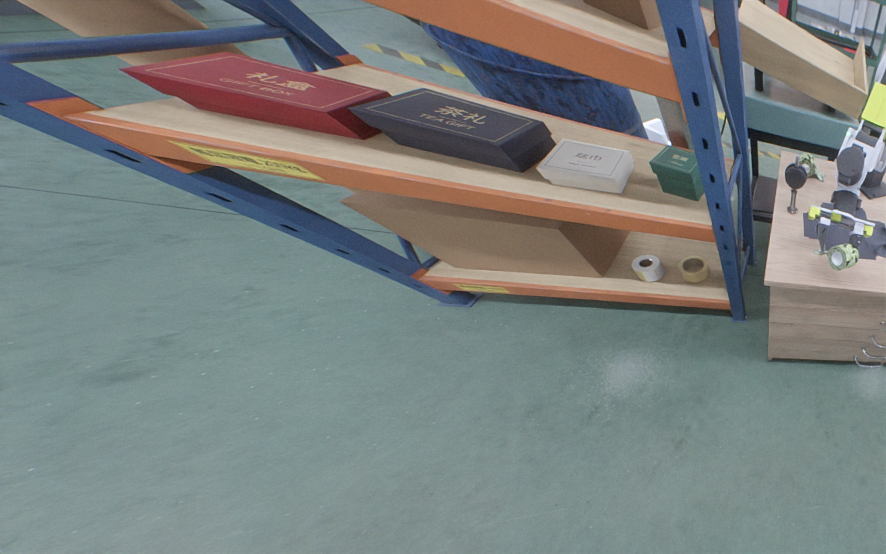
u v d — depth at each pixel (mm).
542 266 913
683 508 781
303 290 929
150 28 652
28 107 537
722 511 793
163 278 897
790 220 710
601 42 423
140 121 564
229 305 883
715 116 515
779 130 1005
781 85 1055
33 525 662
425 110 639
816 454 927
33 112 542
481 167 663
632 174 771
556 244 838
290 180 1122
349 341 873
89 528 664
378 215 742
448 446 775
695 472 830
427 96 666
